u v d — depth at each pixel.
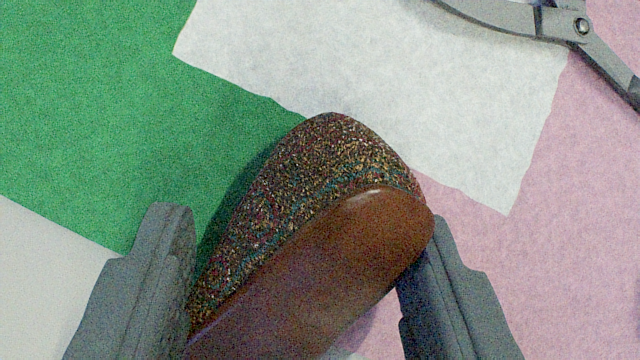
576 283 0.158
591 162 0.158
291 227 0.091
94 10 0.132
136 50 0.135
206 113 0.138
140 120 0.136
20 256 0.134
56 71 0.131
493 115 0.151
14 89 0.129
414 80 0.147
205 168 0.139
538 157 0.154
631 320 0.163
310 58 0.142
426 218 0.093
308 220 0.088
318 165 0.094
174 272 0.089
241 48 0.139
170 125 0.137
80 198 0.134
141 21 0.135
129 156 0.135
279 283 0.096
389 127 0.146
